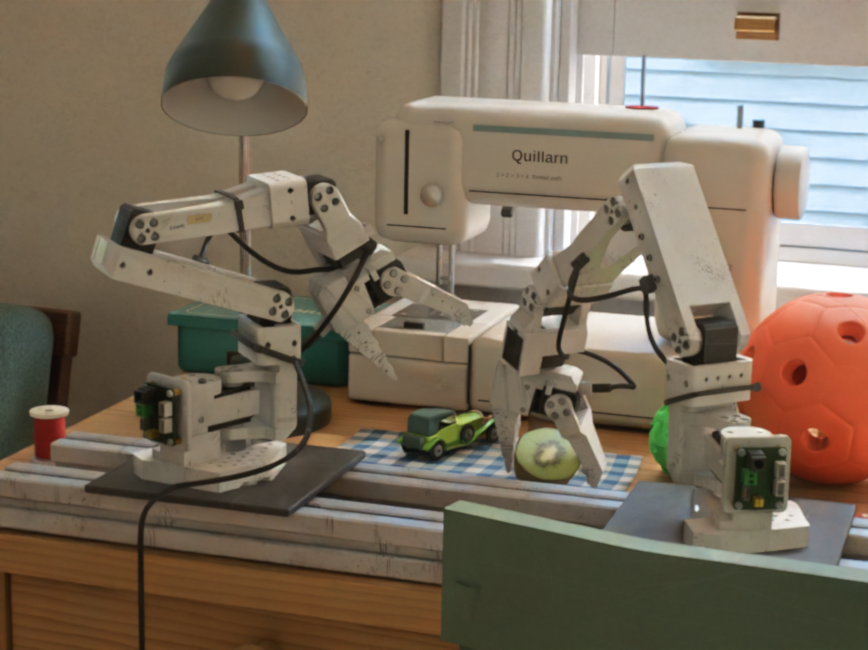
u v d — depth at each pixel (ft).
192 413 4.372
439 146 5.686
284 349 4.469
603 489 4.961
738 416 4.188
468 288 6.505
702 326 4.156
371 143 6.579
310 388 5.679
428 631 4.199
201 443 4.422
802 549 4.049
